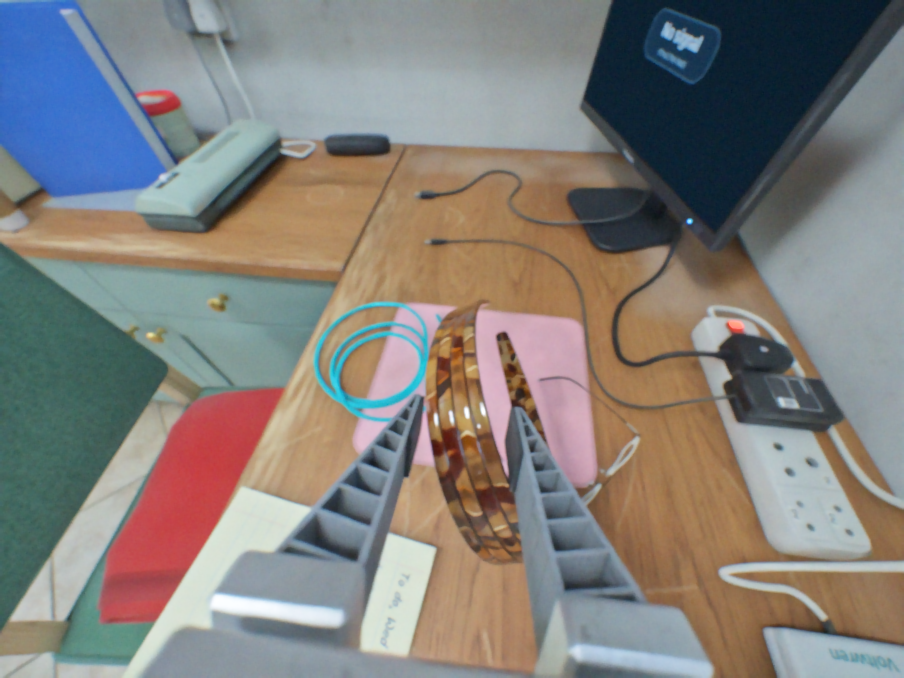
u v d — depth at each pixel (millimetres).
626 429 399
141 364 607
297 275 602
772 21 341
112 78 630
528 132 842
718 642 284
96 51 603
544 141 853
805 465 335
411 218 672
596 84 653
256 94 853
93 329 536
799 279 502
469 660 279
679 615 69
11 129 632
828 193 470
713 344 431
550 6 667
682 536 331
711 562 318
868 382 399
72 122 641
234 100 870
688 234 630
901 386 367
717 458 377
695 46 431
